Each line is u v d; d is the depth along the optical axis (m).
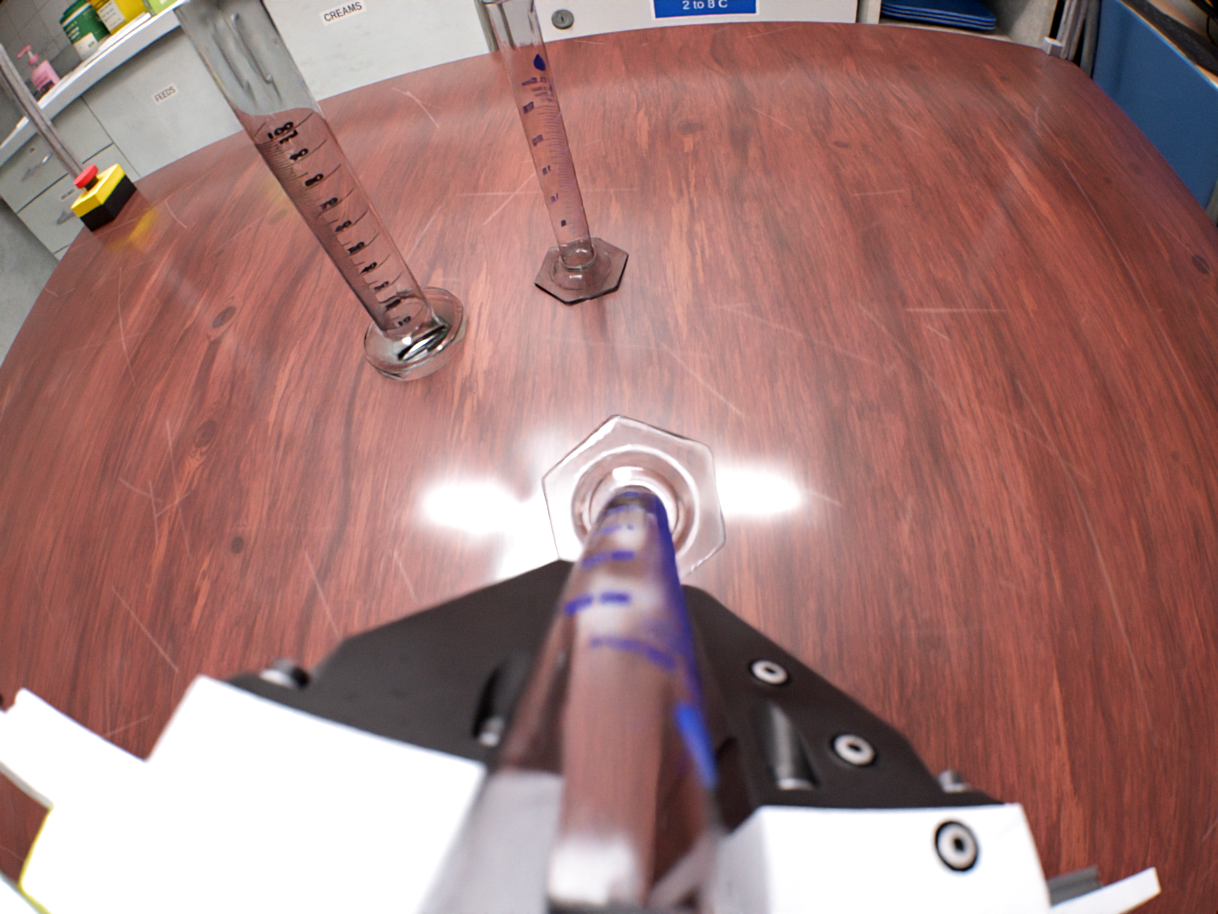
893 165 0.347
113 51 0.561
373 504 0.283
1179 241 0.284
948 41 0.442
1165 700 0.170
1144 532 0.207
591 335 0.310
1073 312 0.270
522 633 0.085
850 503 0.244
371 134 0.479
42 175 0.759
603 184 0.374
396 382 0.318
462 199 0.393
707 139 0.384
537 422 0.290
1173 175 0.319
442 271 0.357
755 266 0.317
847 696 0.086
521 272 0.343
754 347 0.291
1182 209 0.299
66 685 0.259
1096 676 0.186
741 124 0.389
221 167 0.535
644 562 0.082
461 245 0.366
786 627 0.225
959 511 0.233
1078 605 0.202
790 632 0.224
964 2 0.679
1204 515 0.201
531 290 0.334
